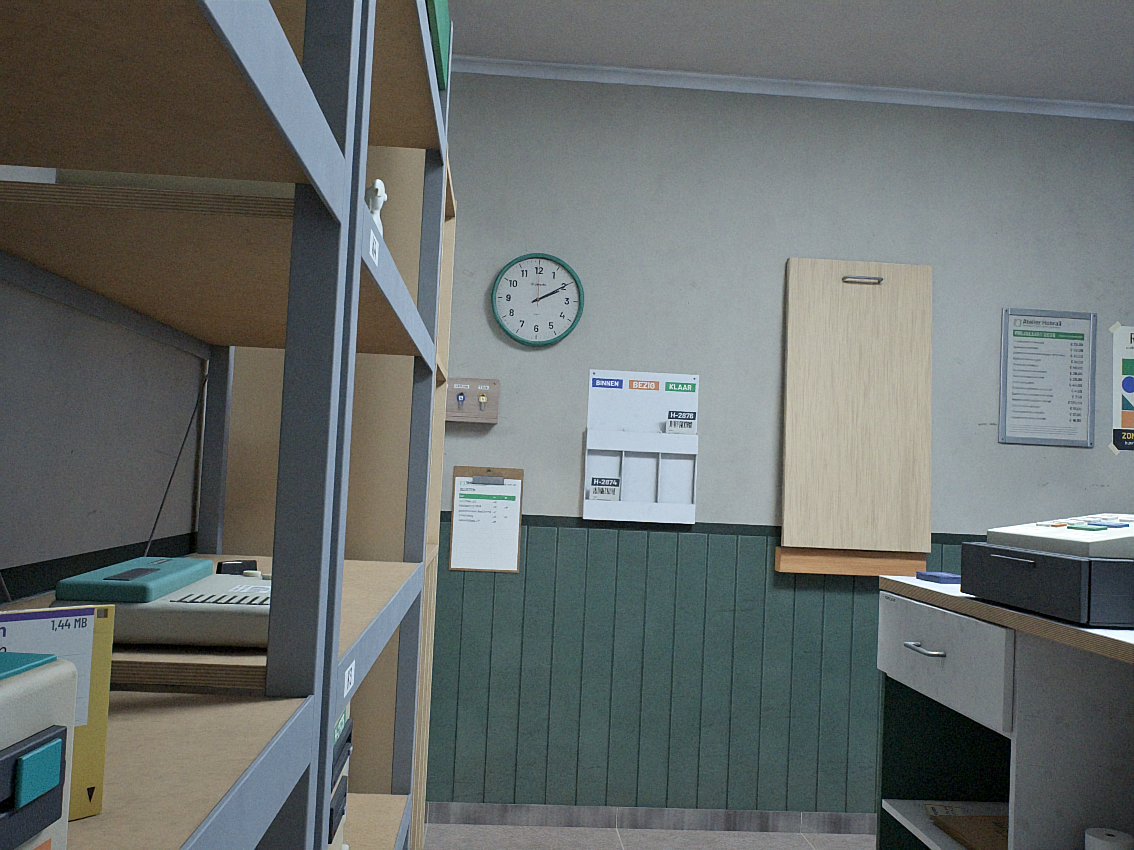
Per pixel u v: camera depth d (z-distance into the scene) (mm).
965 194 3512
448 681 3330
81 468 1320
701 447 3416
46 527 1225
